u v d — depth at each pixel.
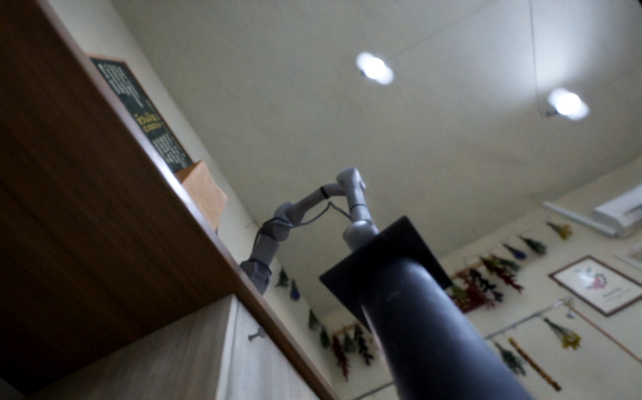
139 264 0.517
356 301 0.510
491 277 3.002
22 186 0.442
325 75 2.591
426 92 2.760
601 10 2.672
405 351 0.333
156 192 0.473
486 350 0.308
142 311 0.555
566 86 2.914
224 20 2.336
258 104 2.611
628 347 2.006
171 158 1.882
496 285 2.901
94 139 0.431
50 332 0.547
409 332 0.344
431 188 3.152
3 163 0.426
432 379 0.290
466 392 0.264
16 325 0.532
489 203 3.321
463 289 3.041
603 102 3.033
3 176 0.433
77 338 0.559
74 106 0.411
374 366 2.794
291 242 3.179
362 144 2.872
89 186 0.456
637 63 2.916
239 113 2.618
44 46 0.380
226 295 0.565
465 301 2.910
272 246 0.889
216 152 2.720
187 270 0.534
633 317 2.138
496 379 0.271
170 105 2.360
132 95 1.783
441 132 2.929
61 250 0.489
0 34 0.367
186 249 0.518
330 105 2.694
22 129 0.413
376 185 3.055
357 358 2.949
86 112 0.416
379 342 0.390
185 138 2.323
